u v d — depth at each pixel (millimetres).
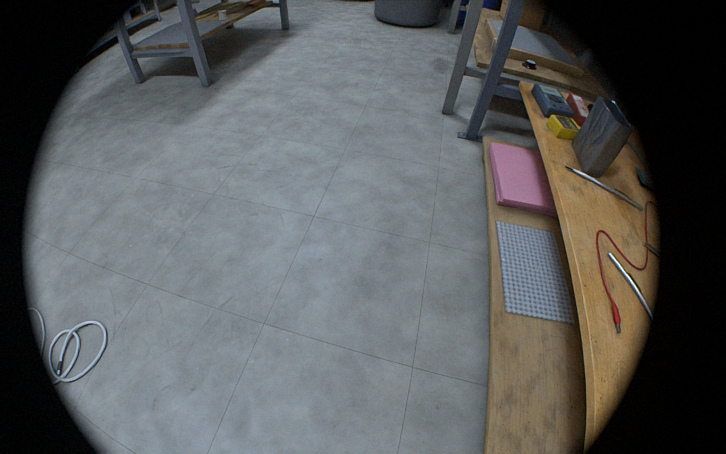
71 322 545
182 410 461
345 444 438
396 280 620
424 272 632
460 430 447
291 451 430
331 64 1320
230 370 505
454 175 830
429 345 536
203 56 1100
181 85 1218
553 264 586
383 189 791
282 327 556
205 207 748
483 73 884
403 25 1745
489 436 399
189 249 666
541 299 537
